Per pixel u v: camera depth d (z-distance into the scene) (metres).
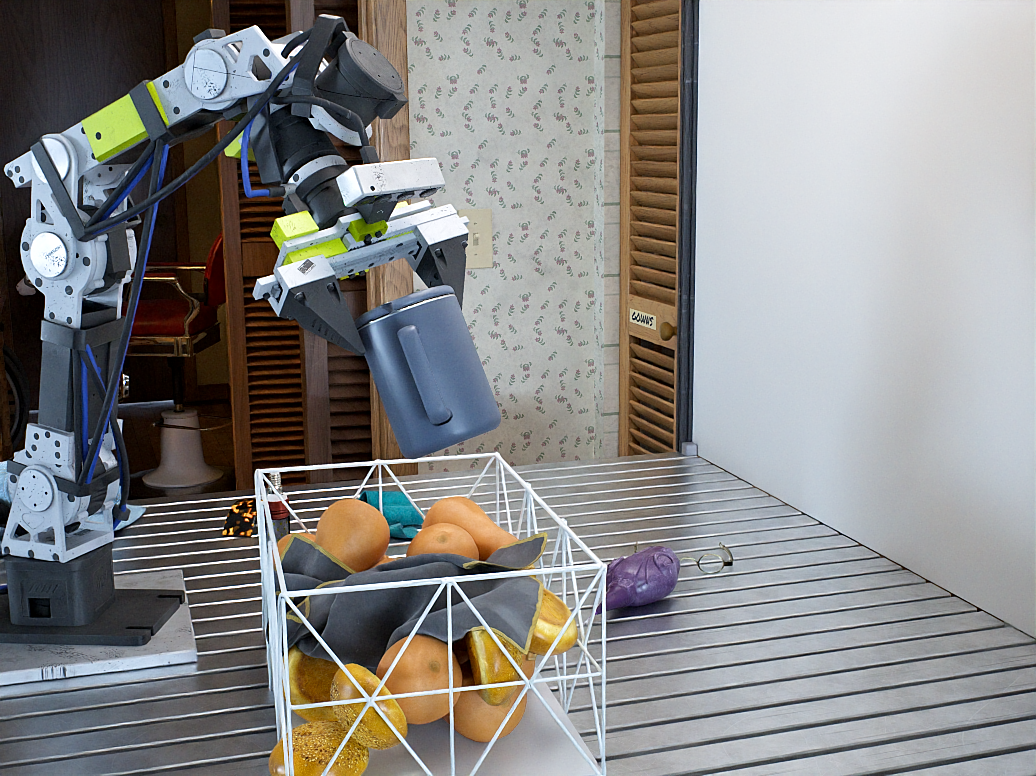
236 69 1.074
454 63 2.459
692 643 1.266
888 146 1.448
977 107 1.295
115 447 1.284
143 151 1.180
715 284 1.889
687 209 1.928
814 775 1.006
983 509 1.330
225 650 1.264
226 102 1.091
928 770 1.011
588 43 2.537
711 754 1.042
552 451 2.670
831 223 1.574
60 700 1.154
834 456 1.604
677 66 2.285
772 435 1.754
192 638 1.258
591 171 2.587
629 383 2.587
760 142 1.730
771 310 1.733
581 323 2.640
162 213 6.525
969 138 1.311
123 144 1.134
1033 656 1.224
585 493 1.793
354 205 1.015
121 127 1.130
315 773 0.969
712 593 1.410
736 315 1.832
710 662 1.221
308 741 0.986
